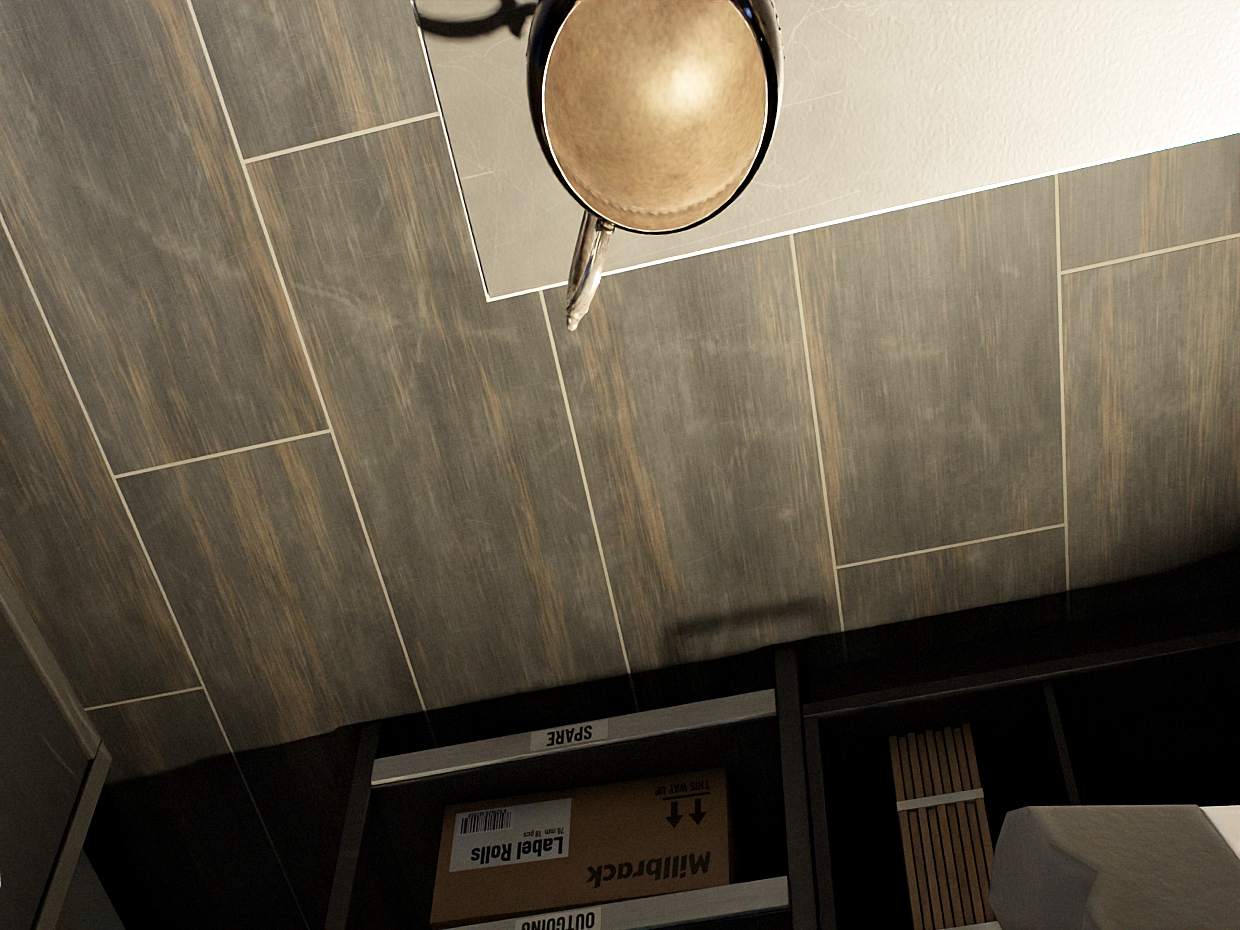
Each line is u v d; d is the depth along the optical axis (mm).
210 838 2157
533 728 2024
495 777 1929
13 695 1731
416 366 1727
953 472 1784
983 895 1664
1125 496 1796
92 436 1792
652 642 1938
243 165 1601
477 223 575
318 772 2080
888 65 537
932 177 560
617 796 1908
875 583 1876
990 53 534
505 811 1929
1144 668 1777
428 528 1850
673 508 1824
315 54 1533
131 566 1895
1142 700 1804
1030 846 72
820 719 1835
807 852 1708
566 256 581
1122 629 1872
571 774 1923
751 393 1734
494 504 1828
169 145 1591
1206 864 69
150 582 1908
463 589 1900
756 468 1789
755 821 1959
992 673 1807
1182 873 68
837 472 1789
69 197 1626
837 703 1834
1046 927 70
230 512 1846
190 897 2226
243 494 1831
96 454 1805
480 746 1939
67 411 1774
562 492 1816
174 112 1571
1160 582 1863
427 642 1949
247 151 1592
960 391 1724
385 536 1859
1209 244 1618
